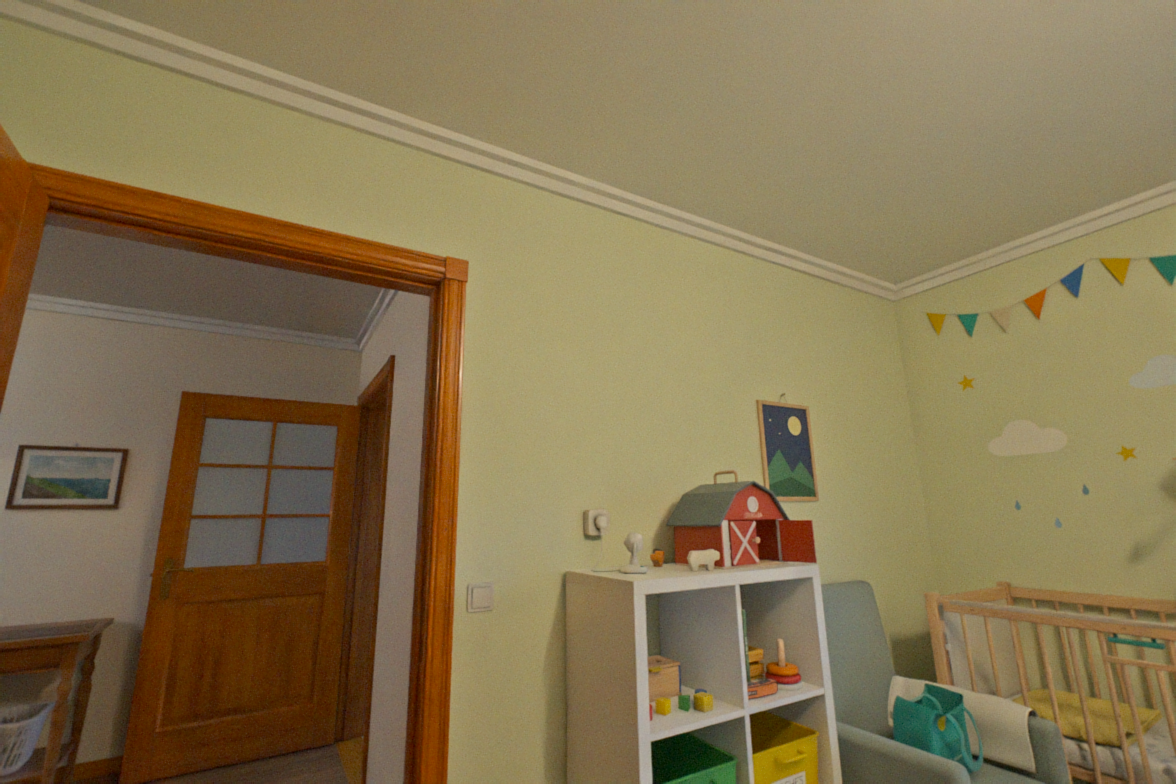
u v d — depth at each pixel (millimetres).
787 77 1619
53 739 2425
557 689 1669
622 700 1419
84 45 1382
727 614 1625
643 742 1351
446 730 1467
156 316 3323
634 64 1563
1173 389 2144
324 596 3291
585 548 1817
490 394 1756
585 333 1998
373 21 1415
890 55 1547
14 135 1274
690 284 2334
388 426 2713
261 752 2986
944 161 2020
